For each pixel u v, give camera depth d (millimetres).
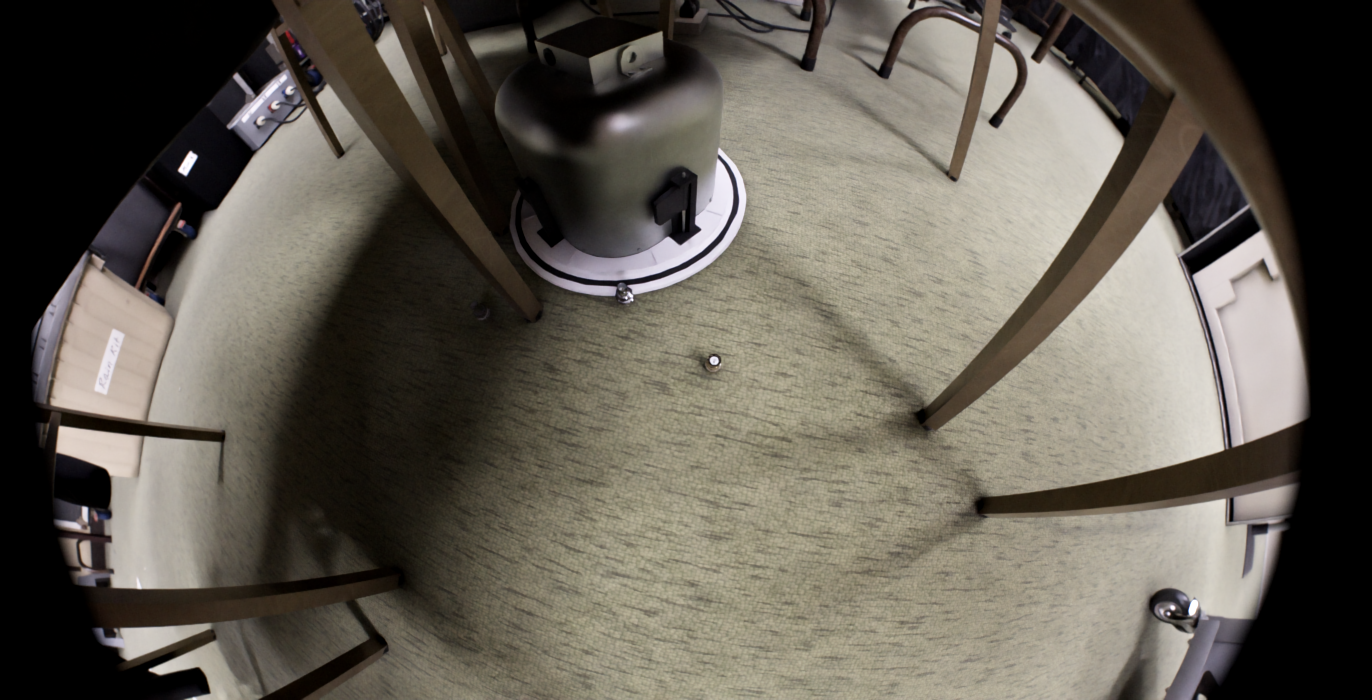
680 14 547
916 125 475
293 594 142
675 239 362
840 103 485
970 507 278
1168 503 58
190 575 208
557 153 229
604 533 289
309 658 213
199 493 272
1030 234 397
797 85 501
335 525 281
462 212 180
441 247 397
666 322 352
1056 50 1212
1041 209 421
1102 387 307
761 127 453
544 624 259
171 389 345
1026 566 246
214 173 510
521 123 229
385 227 419
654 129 232
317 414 326
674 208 316
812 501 293
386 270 391
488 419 324
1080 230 89
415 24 137
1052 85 730
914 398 319
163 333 373
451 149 259
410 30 137
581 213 294
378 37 854
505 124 245
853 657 239
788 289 361
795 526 286
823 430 313
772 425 317
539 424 321
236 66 110
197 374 355
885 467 299
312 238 433
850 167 426
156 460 279
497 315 360
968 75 598
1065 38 1096
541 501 298
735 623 259
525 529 290
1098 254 82
